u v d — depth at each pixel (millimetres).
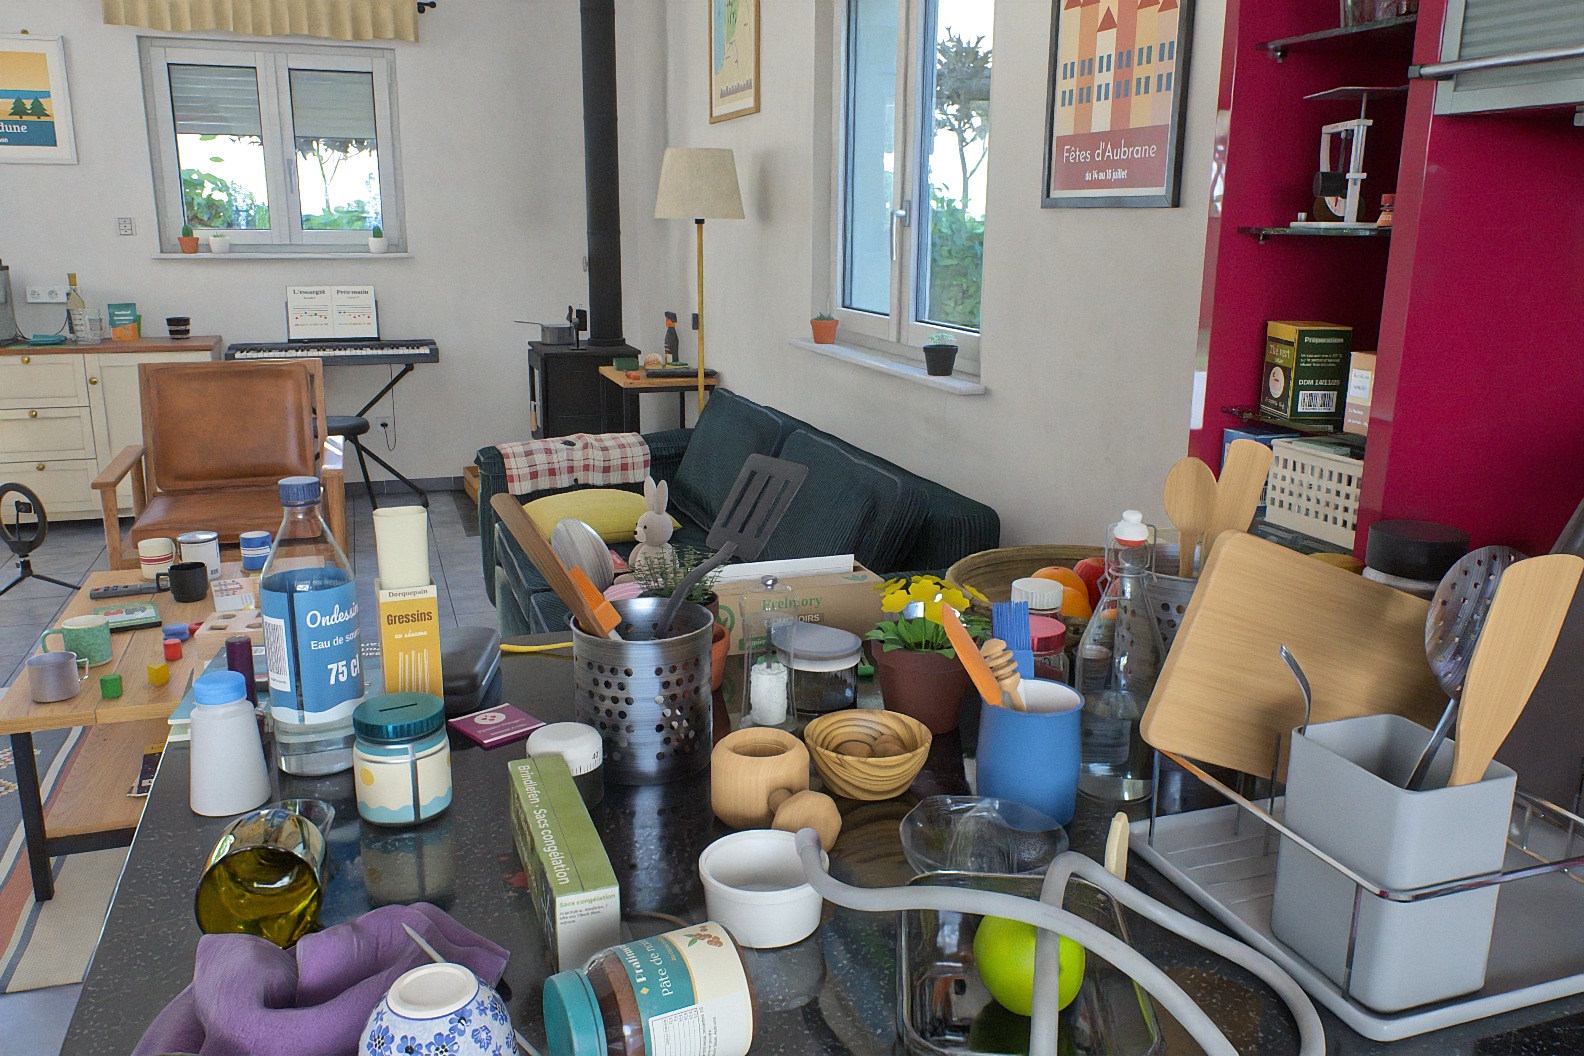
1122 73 2348
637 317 6552
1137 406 2395
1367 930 758
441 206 6108
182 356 5477
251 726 1018
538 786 931
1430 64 1210
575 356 5519
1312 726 820
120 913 869
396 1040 615
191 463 4342
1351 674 954
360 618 4380
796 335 4230
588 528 1160
